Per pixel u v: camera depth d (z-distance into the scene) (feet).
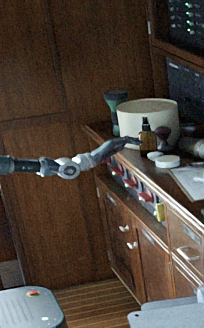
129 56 9.920
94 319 10.753
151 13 9.401
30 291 10.089
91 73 9.902
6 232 11.089
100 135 9.454
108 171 10.509
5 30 9.298
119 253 10.774
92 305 11.109
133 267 10.150
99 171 10.532
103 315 10.832
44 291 10.120
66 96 9.978
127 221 9.673
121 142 8.442
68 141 10.335
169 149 8.817
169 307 5.863
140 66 10.037
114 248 10.978
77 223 11.083
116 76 10.020
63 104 10.013
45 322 9.407
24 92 9.790
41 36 9.460
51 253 11.239
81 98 10.051
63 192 10.740
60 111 10.068
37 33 9.426
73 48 9.655
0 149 10.111
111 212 10.445
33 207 10.737
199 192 7.655
